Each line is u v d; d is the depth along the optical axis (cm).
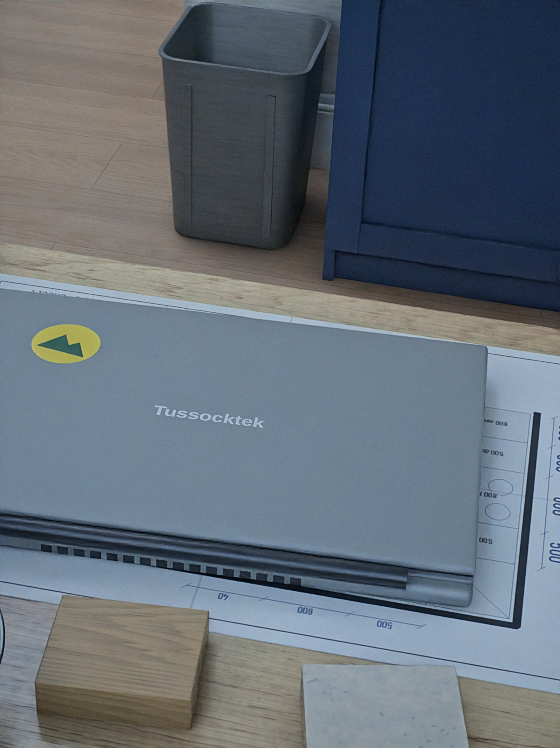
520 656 77.2
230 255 251.1
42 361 92.2
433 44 218.0
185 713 71.7
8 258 106.1
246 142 240.9
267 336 95.5
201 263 248.7
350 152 229.8
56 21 325.9
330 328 96.6
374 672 73.0
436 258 237.1
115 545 80.0
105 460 84.8
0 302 97.2
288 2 261.8
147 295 102.9
